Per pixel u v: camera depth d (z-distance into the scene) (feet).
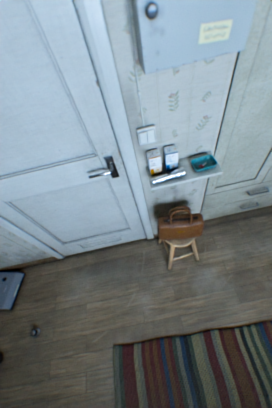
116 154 2.946
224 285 4.765
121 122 2.470
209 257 5.211
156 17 1.472
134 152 2.920
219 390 3.728
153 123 2.606
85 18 1.628
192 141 2.981
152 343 4.311
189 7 1.456
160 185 2.968
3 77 1.937
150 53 1.657
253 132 3.162
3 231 4.174
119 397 3.892
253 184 4.434
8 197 3.330
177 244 4.094
